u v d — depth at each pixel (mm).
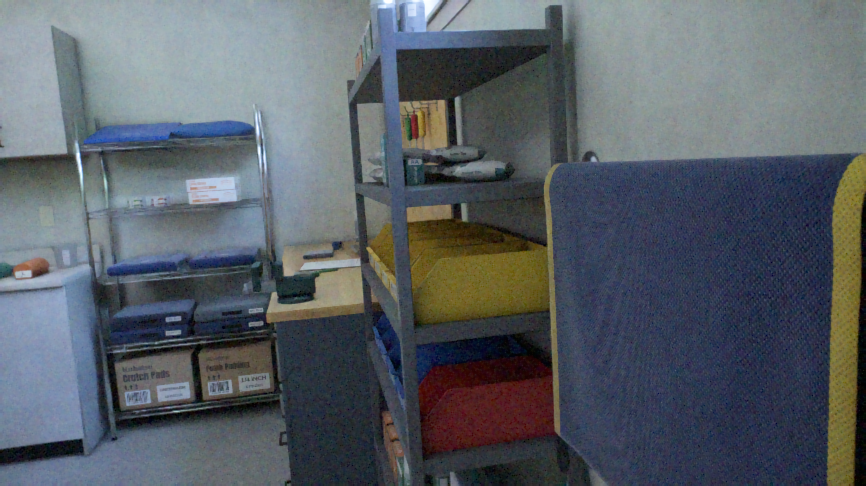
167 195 3298
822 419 504
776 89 669
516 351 1468
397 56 1140
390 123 1086
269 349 3450
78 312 3166
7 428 3035
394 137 1090
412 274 1296
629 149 983
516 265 1186
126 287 3639
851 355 471
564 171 990
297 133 3728
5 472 3013
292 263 3039
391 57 1075
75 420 3090
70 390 3071
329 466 2081
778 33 660
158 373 3352
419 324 1163
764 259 556
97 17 3461
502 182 1200
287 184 3748
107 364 3276
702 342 654
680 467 719
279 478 2782
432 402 1334
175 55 3556
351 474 2099
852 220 459
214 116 3630
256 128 3276
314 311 2017
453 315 1173
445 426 1194
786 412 549
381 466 1869
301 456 2060
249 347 3452
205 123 3311
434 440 1193
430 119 2421
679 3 824
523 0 1379
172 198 3304
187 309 3398
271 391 3476
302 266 2883
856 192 457
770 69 675
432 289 1160
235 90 3637
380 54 1084
